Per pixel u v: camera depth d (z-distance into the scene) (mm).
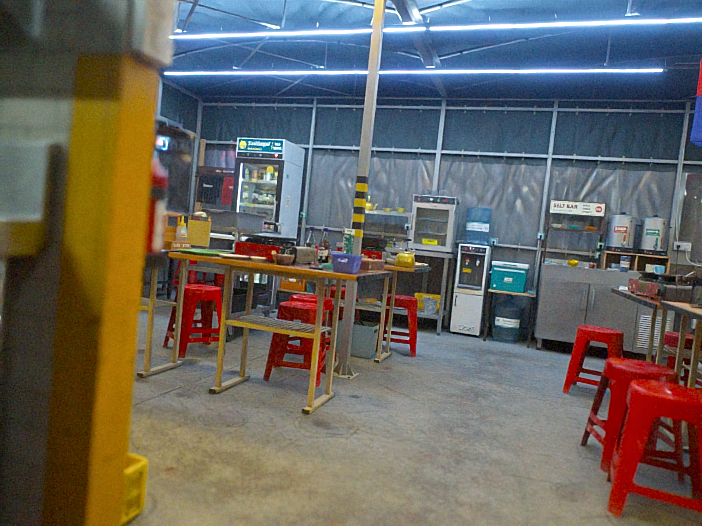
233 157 6767
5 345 1062
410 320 4158
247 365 3380
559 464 2269
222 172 6703
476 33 4295
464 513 1764
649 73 5219
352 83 6218
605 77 5342
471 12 4012
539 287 5241
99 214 981
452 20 4080
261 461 2002
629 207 5285
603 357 4984
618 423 2237
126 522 1508
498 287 5231
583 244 5423
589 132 5404
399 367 3747
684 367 2814
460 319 5427
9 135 1053
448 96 5822
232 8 4652
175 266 6788
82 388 999
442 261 5890
